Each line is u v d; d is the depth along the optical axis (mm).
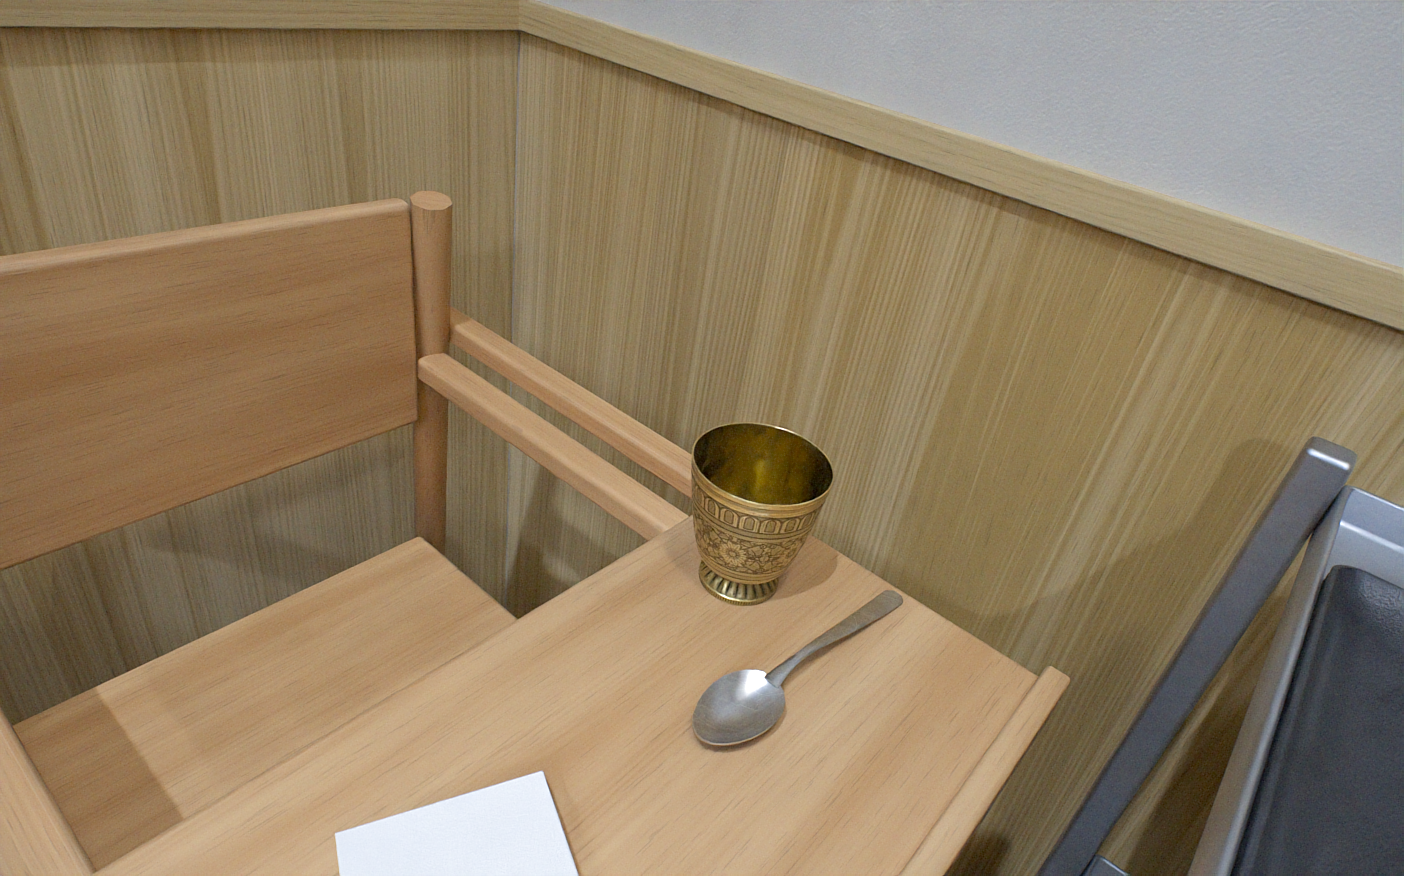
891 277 667
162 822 568
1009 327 619
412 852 336
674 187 780
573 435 1007
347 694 674
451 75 807
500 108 865
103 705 633
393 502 995
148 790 584
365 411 704
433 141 823
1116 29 515
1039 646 692
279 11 662
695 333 824
